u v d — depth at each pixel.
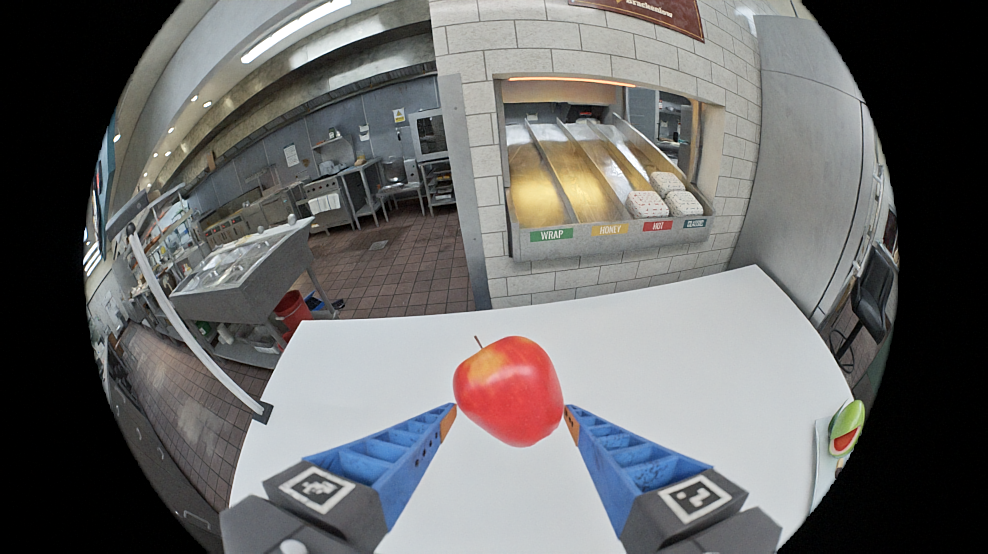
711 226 0.656
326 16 1.132
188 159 1.732
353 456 0.066
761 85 0.352
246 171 3.154
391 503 0.053
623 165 0.912
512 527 0.220
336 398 0.424
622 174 0.869
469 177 0.592
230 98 1.412
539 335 0.544
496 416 0.128
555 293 0.819
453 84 0.463
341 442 0.339
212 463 0.481
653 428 0.314
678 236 0.675
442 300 1.907
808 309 0.342
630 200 0.700
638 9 0.320
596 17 0.359
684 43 0.357
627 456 0.072
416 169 3.198
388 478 0.057
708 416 0.290
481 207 0.641
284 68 1.467
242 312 0.833
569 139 1.060
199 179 2.774
